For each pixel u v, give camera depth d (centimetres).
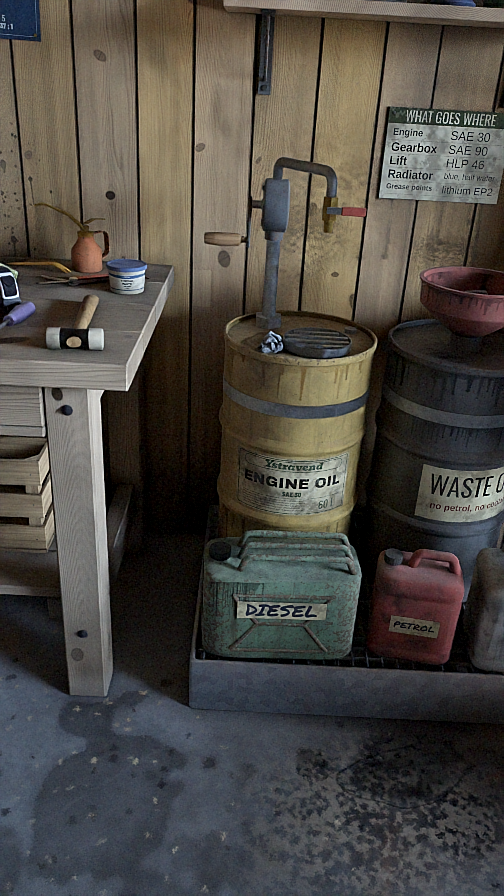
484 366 162.0
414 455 171.3
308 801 151.5
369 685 167.1
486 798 154.3
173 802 149.7
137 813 147.1
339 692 168.3
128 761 157.9
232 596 156.9
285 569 159.3
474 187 184.8
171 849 140.8
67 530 151.4
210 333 204.3
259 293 199.0
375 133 180.2
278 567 159.8
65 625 163.1
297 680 166.8
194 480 226.2
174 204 188.5
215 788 153.1
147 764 157.5
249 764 158.8
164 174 185.2
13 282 149.4
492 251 192.7
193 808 148.8
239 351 162.9
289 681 167.0
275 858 140.2
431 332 181.6
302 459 168.2
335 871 138.6
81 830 143.3
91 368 129.5
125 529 200.7
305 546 160.7
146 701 173.0
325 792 153.6
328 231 154.7
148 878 135.5
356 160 182.9
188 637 193.0
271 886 135.4
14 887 132.8
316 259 194.4
